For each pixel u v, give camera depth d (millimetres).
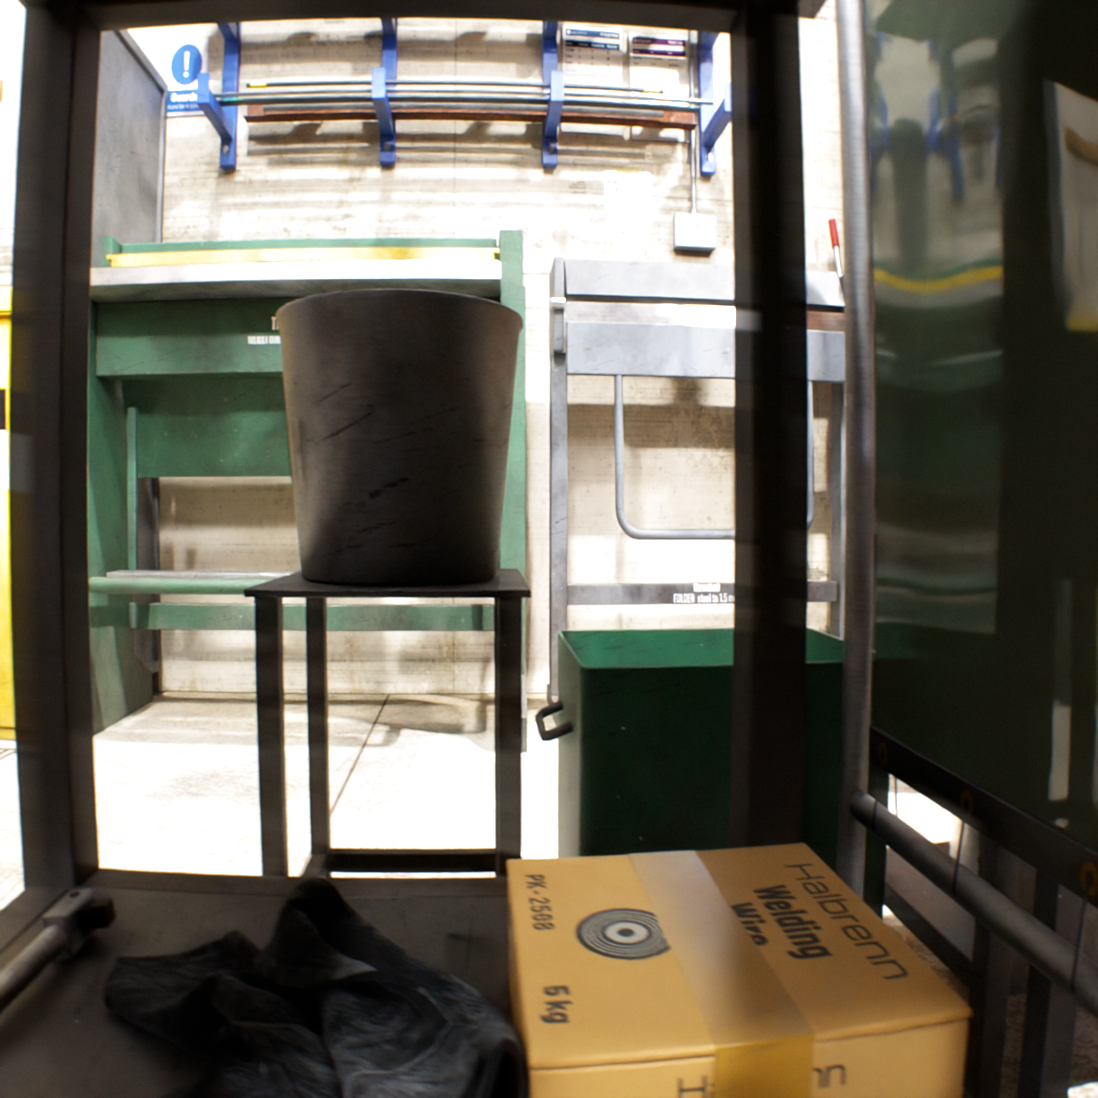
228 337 2187
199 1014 434
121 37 2288
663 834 827
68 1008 469
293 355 841
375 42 2728
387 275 2036
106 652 2236
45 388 622
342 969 418
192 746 2104
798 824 672
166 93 2654
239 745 2133
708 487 2836
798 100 659
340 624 2442
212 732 2247
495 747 1053
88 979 503
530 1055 339
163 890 644
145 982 489
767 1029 351
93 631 2155
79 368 653
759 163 658
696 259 2819
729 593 2602
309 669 1035
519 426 2207
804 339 663
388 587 817
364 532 819
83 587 663
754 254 659
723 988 386
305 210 2725
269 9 652
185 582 2005
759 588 665
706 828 830
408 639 2777
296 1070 371
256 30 2698
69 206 624
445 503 833
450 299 807
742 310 682
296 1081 365
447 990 440
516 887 501
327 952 430
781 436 664
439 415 819
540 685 2811
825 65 2837
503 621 810
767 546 665
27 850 628
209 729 2277
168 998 475
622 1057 339
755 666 666
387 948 447
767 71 657
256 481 2731
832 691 836
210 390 2329
